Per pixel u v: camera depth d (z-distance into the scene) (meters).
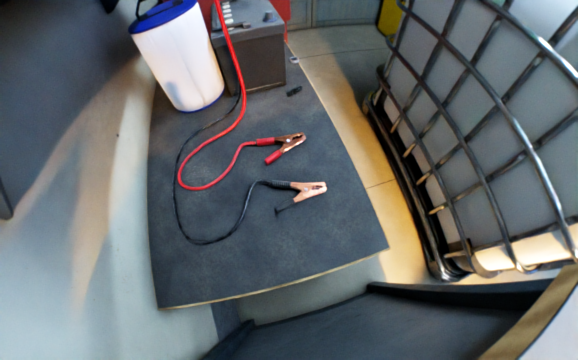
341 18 1.745
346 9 1.652
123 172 0.412
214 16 0.432
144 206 0.469
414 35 0.654
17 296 0.106
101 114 0.356
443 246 0.846
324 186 0.447
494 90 0.394
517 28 0.238
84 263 0.236
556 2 0.136
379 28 1.730
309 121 0.532
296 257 0.403
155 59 0.394
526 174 0.362
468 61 0.446
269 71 0.533
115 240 0.330
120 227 0.357
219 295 0.379
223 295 0.379
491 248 0.506
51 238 0.187
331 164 0.479
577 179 0.205
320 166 0.478
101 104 0.357
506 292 0.198
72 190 0.250
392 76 0.913
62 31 0.214
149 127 0.575
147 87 0.606
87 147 0.303
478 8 0.330
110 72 0.394
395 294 0.624
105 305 0.245
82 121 0.293
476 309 0.260
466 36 0.425
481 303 0.253
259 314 0.883
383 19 1.607
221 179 0.481
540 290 0.137
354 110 1.319
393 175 1.118
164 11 0.348
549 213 0.291
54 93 0.218
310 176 0.470
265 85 0.576
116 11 0.401
